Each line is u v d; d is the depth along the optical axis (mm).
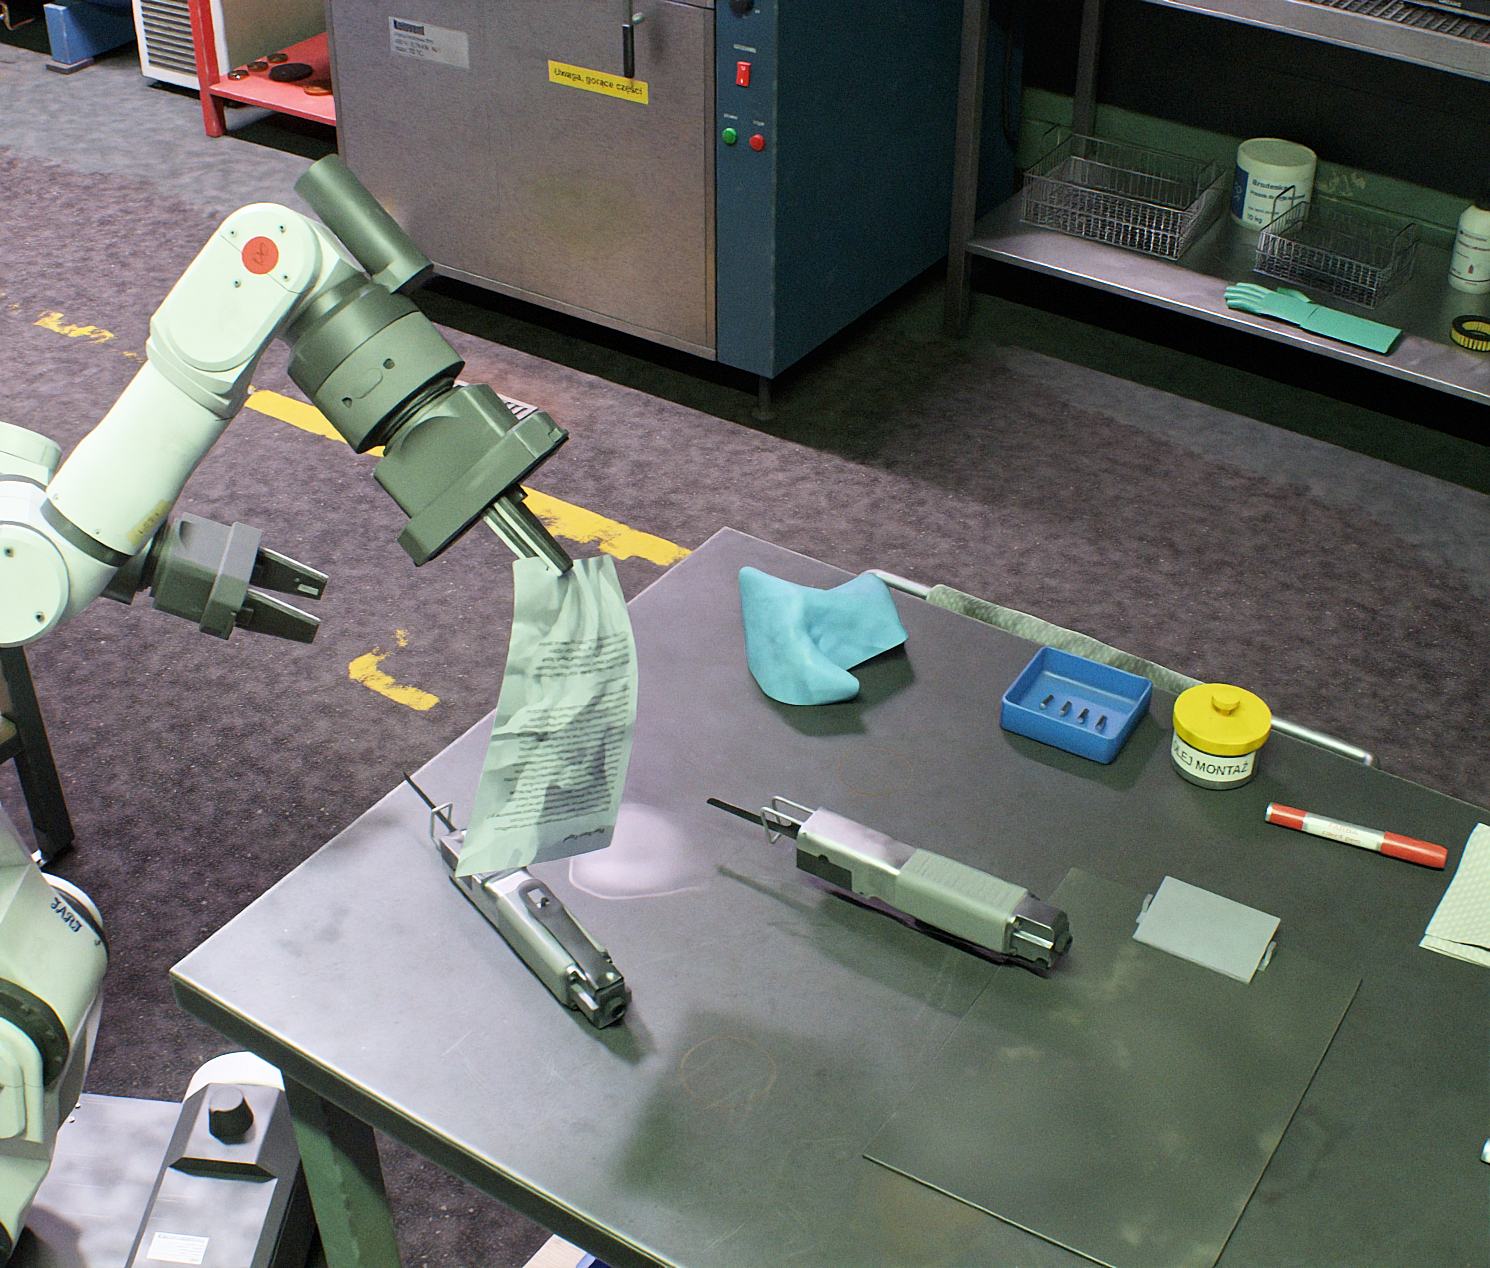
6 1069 1589
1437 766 2863
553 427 1185
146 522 1192
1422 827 1494
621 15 3317
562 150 3550
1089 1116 1257
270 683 3002
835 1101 1273
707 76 3283
